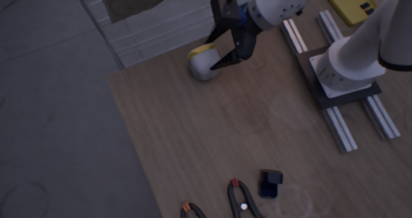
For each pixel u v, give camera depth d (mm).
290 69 754
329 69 646
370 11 815
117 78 740
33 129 1579
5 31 1808
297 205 630
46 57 1745
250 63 760
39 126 1586
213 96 724
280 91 731
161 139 682
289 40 772
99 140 1560
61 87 1673
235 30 588
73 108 1626
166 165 659
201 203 630
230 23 519
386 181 651
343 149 664
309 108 714
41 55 1750
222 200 633
